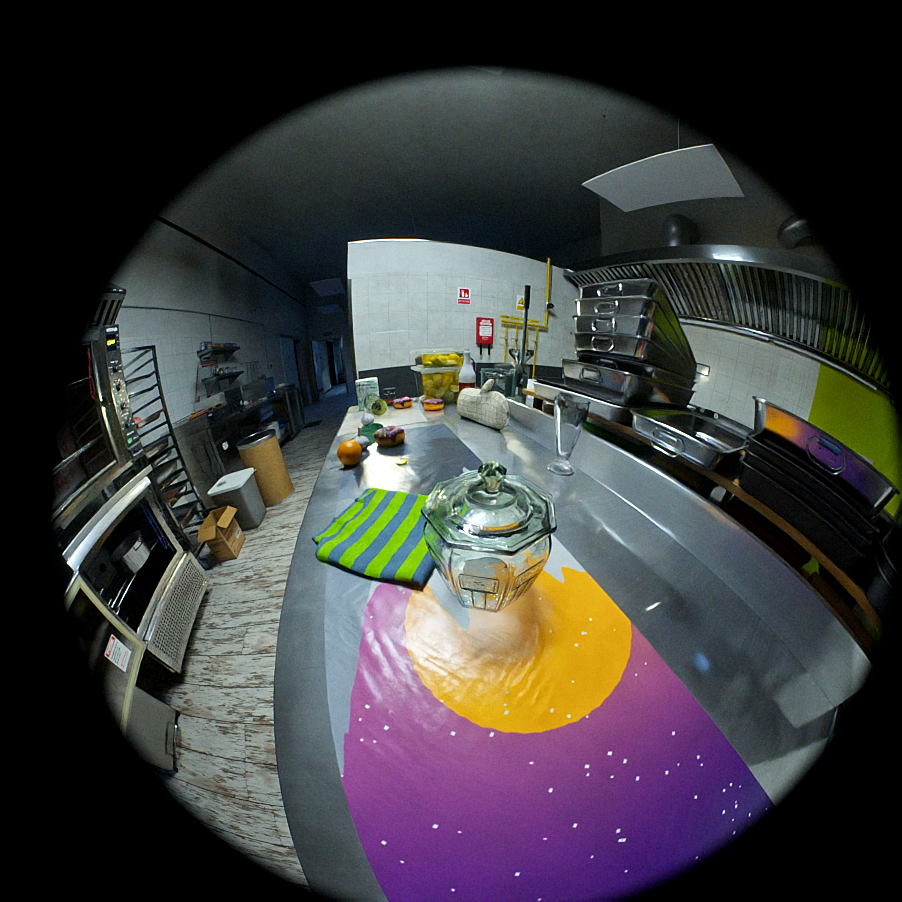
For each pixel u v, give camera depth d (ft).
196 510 3.563
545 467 2.035
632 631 0.792
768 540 1.116
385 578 1.007
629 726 0.480
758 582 0.705
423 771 0.406
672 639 0.725
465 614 0.905
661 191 1.810
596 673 0.670
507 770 0.418
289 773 0.284
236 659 2.255
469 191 6.224
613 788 0.312
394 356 7.078
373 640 0.775
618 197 2.758
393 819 0.256
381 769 0.390
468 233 11.099
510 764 0.435
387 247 4.877
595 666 0.693
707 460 1.080
